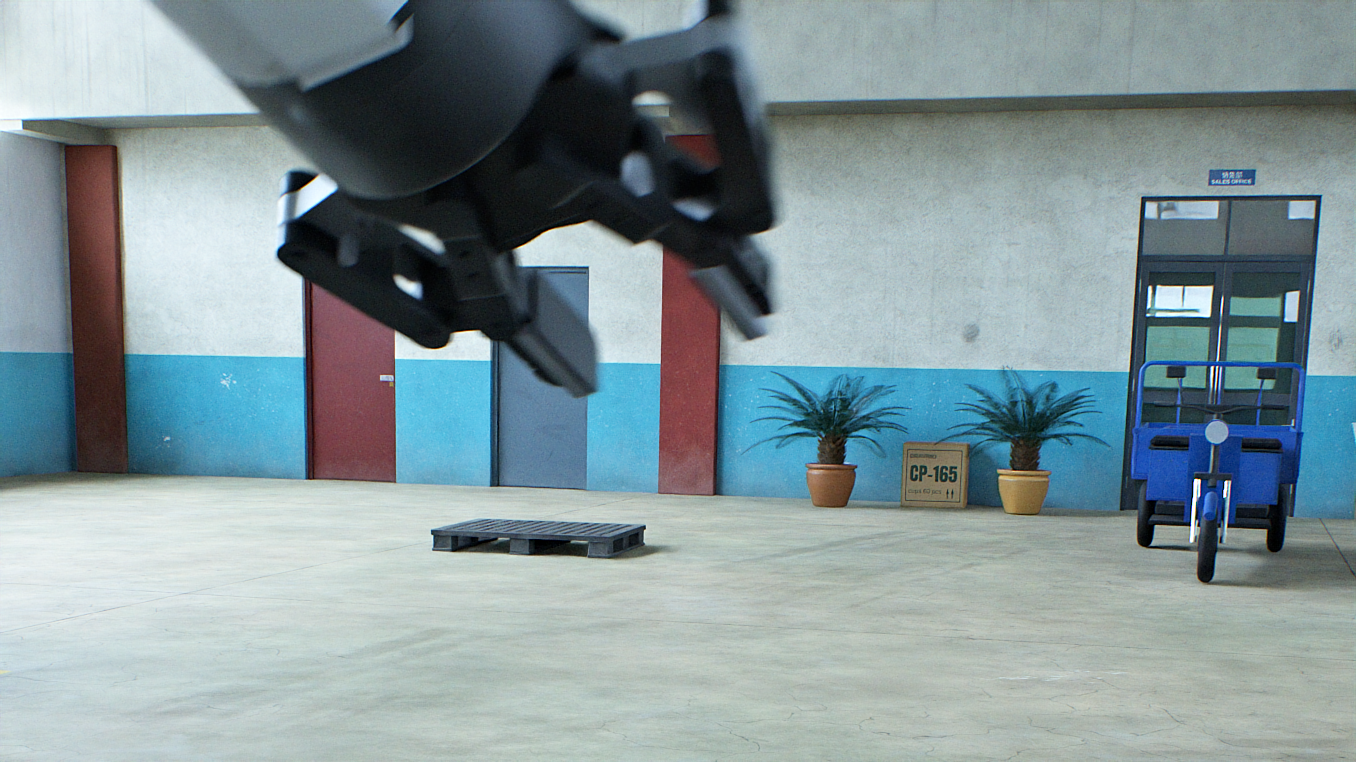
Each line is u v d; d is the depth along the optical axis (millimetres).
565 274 18341
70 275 19665
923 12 15404
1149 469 12267
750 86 465
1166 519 11906
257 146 18912
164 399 19730
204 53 417
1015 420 16334
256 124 18727
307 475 19482
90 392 19851
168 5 400
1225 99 15832
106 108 17636
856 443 16398
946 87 15460
